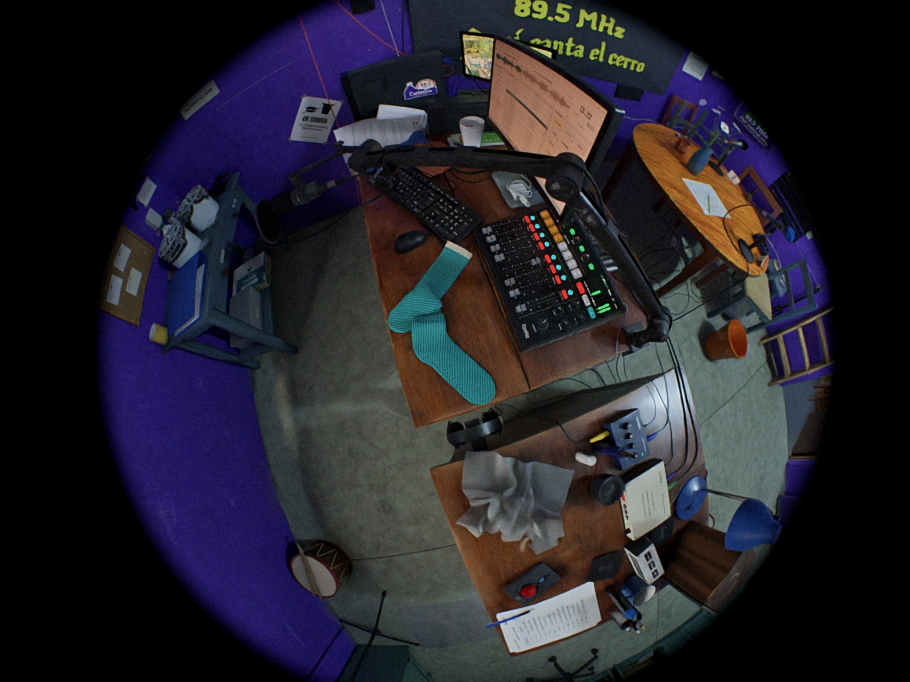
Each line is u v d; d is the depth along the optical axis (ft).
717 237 2.408
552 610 1.541
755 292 3.298
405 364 2.085
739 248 2.390
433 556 3.794
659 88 3.025
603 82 3.240
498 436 2.850
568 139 1.332
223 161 2.602
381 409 4.409
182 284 2.168
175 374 2.445
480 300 2.193
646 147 2.787
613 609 1.424
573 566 1.664
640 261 5.010
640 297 1.649
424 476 4.149
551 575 1.600
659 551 1.619
